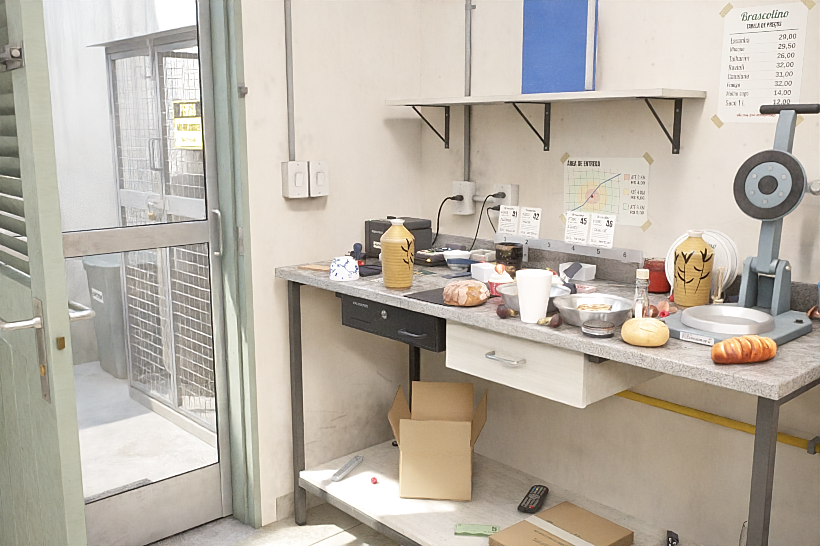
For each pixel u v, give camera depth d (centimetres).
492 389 284.5
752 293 185.8
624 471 246.5
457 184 278.6
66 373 133.6
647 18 221.8
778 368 146.8
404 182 293.2
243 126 244.4
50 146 127.0
